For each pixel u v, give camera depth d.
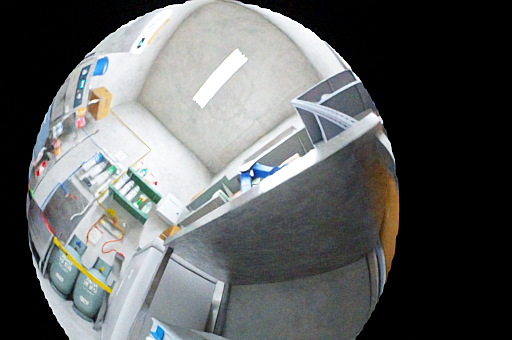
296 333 0.341
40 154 0.369
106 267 0.965
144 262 0.560
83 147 1.140
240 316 0.603
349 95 0.282
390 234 0.112
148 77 1.781
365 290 0.192
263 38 0.969
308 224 0.264
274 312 0.488
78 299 0.520
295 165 0.211
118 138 1.610
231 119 2.131
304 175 0.194
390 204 0.114
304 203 0.231
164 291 0.557
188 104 2.105
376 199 0.139
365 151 0.109
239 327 0.557
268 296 0.571
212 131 2.387
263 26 0.770
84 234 0.959
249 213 0.297
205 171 2.922
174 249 0.599
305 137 0.797
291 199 0.236
